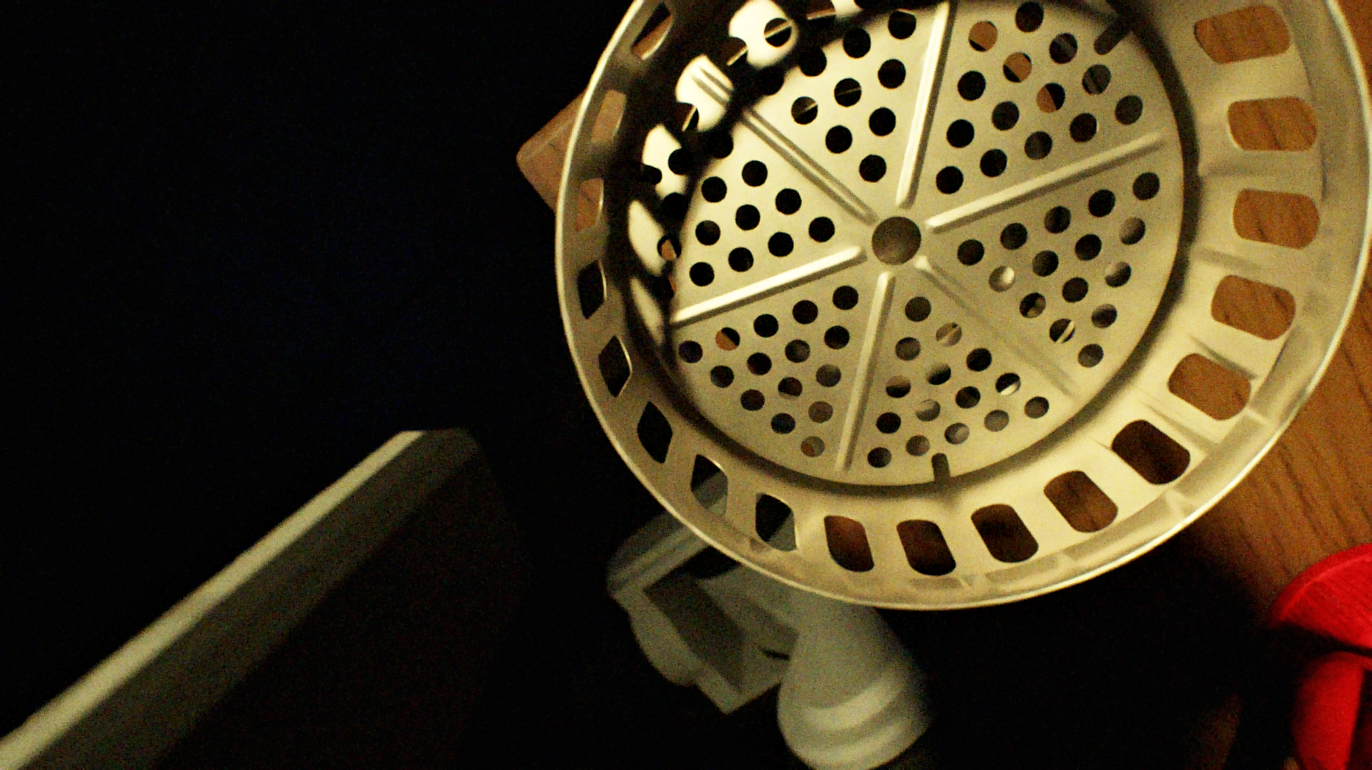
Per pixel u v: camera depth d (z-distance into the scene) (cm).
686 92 10.6
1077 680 21.9
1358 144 7.5
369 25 88.5
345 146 93.1
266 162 94.5
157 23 90.2
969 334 11.2
